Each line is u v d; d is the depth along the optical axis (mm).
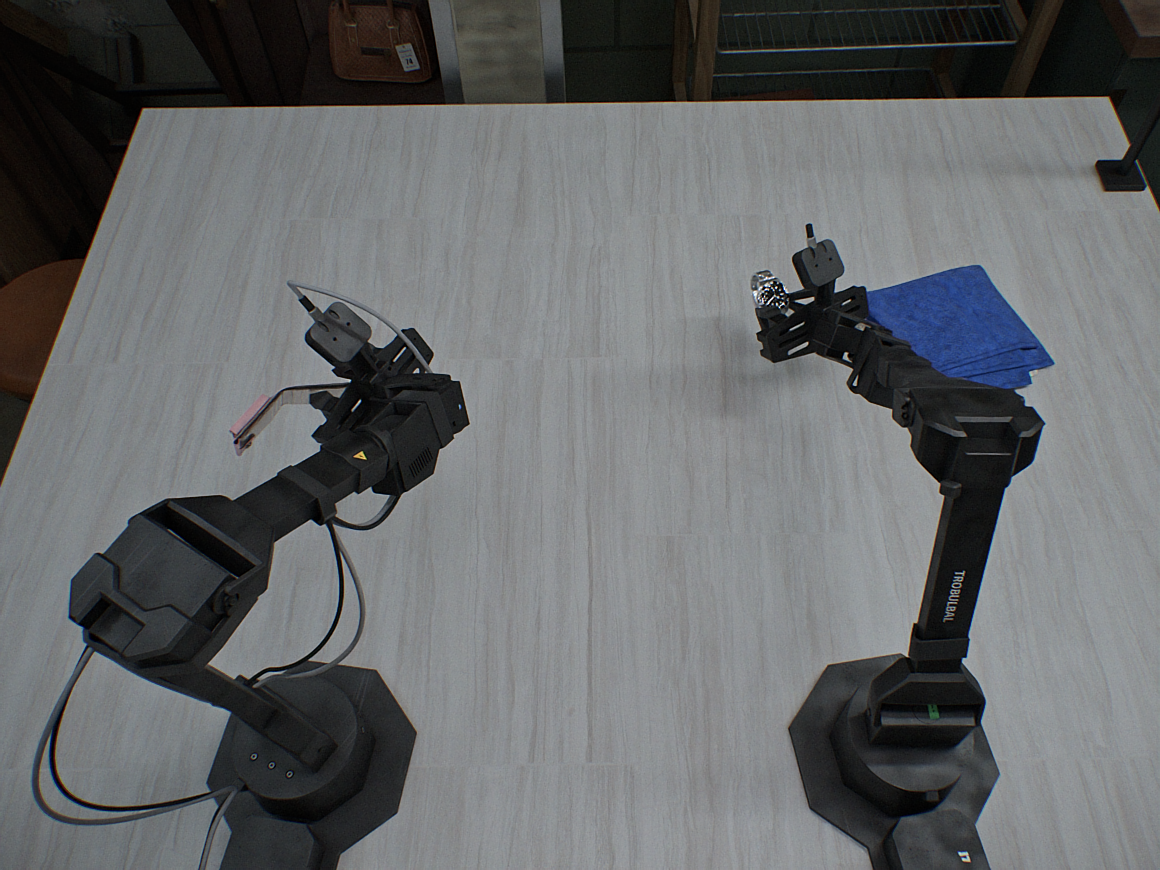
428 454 893
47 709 1090
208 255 1462
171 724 1080
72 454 1272
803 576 1171
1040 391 1316
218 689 788
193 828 1020
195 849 1009
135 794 1039
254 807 1022
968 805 1018
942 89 2315
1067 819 1019
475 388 1325
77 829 1021
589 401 1312
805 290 1267
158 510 729
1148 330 1371
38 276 1941
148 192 1536
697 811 1026
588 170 1556
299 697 1011
